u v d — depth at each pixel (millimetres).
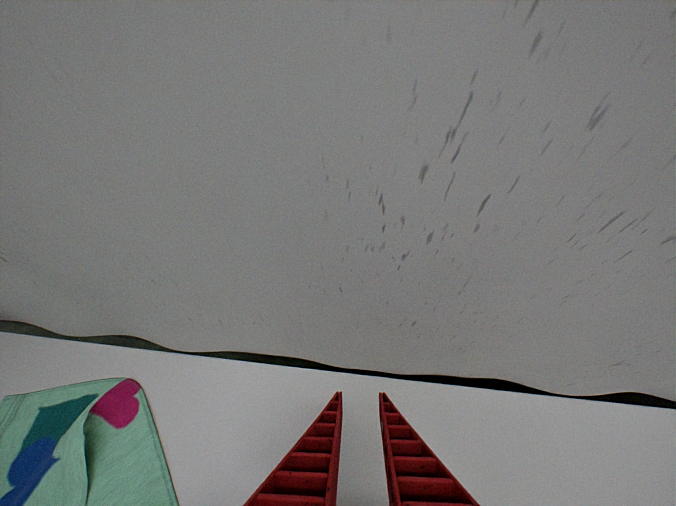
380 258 110
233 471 188
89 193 104
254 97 67
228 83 66
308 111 67
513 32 51
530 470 198
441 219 91
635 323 143
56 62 68
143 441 195
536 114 62
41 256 136
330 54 56
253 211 102
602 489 191
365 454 200
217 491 180
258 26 55
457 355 203
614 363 176
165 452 194
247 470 189
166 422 208
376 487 186
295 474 98
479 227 92
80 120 80
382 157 73
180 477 184
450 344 183
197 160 87
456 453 203
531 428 219
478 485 190
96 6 57
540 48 52
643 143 66
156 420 208
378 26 51
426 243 101
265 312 177
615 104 59
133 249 132
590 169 72
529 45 52
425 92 60
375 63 56
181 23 58
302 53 57
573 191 78
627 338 154
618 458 206
